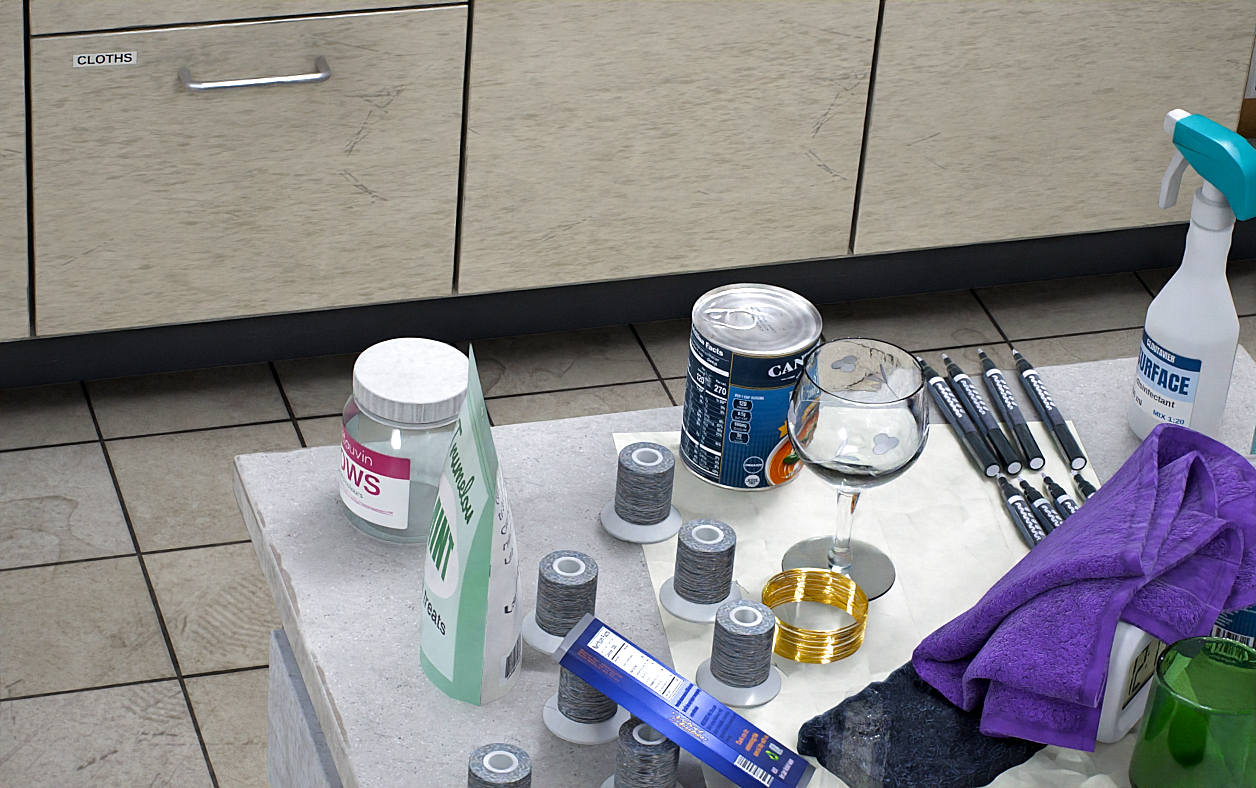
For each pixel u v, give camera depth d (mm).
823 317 4211
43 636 3623
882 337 4186
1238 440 2620
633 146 3937
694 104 3930
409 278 3947
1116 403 2648
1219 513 2344
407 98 3820
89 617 3653
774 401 2483
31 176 3751
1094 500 2383
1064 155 4116
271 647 2514
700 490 2520
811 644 2360
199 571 3729
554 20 3820
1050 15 4003
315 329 4046
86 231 3795
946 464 2568
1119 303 4284
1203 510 2346
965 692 2294
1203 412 2578
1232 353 2564
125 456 3884
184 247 3841
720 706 2268
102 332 3966
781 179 4019
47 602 3668
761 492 2523
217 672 3597
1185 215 4216
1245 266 4374
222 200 3823
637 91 3899
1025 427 2590
